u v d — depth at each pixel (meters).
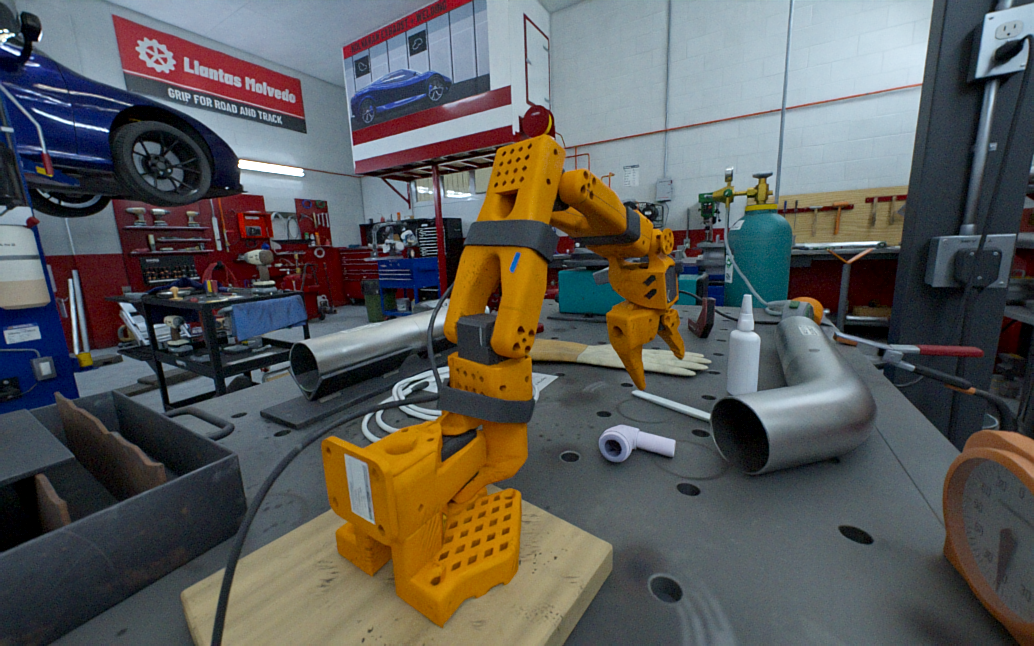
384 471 0.166
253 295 2.015
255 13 5.046
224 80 5.755
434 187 5.908
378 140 5.862
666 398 0.468
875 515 0.262
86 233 4.602
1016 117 0.678
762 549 0.238
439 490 0.200
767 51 4.182
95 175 3.066
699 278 1.248
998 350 2.659
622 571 0.225
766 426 0.292
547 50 5.290
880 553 0.231
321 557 0.222
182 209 5.405
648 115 4.899
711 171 4.645
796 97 4.122
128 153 2.956
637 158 5.054
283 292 2.176
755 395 0.320
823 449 0.302
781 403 0.308
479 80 4.792
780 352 0.525
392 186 6.891
